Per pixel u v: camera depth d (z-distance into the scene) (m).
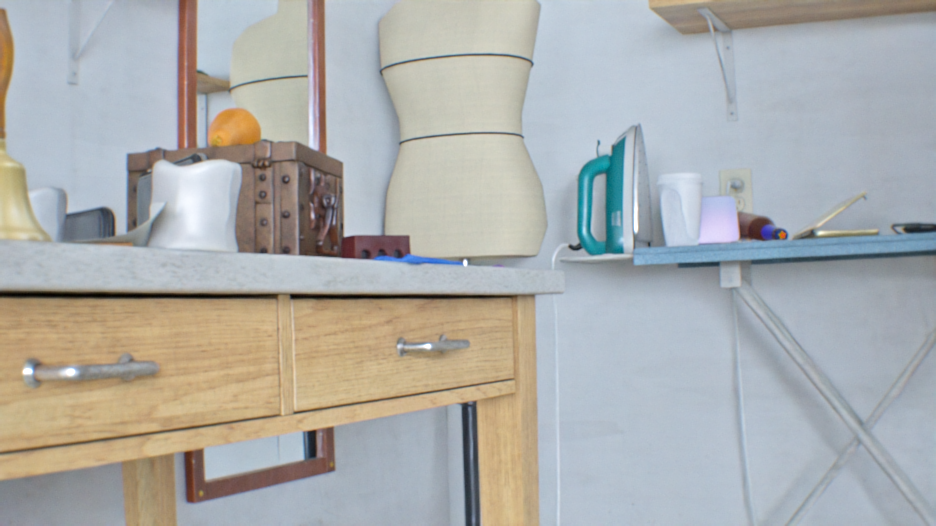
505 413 1.511
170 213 0.941
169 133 1.965
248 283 0.937
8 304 0.748
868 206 2.480
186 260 0.867
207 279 0.889
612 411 2.689
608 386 2.695
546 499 2.742
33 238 0.750
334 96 2.460
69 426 0.793
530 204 2.421
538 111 2.793
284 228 1.463
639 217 2.431
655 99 2.681
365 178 2.561
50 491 1.658
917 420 2.416
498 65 2.407
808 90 2.542
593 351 2.714
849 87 2.506
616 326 2.695
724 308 2.598
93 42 1.799
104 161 1.814
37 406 0.766
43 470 0.766
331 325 1.116
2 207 0.748
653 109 2.682
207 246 0.940
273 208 1.470
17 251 0.711
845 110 2.508
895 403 2.437
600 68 2.737
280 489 2.201
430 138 2.453
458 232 2.399
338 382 1.122
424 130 2.461
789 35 2.564
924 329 2.420
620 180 2.454
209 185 0.944
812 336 2.517
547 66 2.789
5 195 0.752
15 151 1.638
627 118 2.706
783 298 2.546
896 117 2.463
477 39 2.402
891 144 2.465
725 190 2.603
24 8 1.661
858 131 2.495
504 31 2.413
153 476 1.738
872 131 2.483
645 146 2.686
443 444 2.828
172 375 0.900
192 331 0.926
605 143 2.724
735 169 2.596
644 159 2.488
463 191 2.401
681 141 2.653
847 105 2.507
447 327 1.339
